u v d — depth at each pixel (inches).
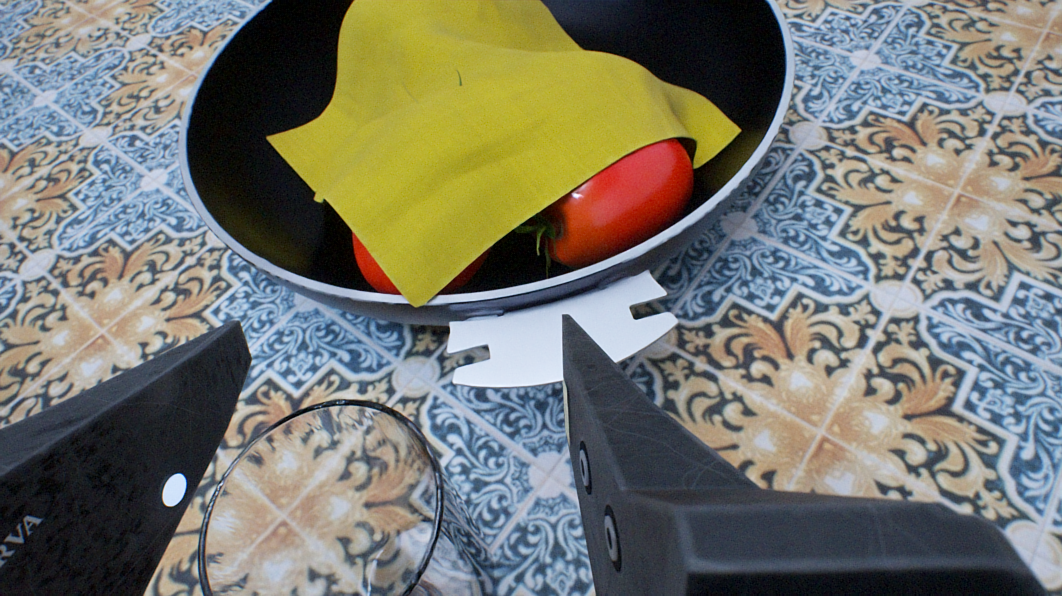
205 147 11.21
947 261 10.37
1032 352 9.30
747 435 9.06
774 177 11.85
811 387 9.37
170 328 11.36
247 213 11.04
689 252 11.06
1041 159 11.39
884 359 9.50
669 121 9.78
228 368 4.73
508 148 8.55
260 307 11.41
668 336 10.14
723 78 12.25
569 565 8.32
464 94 8.91
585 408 3.59
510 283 10.63
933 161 11.65
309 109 13.57
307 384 10.36
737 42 12.13
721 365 9.74
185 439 4.26
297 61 13.70
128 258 12.51
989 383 9.10
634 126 9.18
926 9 14.28
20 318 11.91
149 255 12.49
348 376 10.37
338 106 13.49
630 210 8.74
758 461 8.83
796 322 10.03
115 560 3.72
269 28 13.19
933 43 13.57
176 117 15.07
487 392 9.92
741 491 2.64
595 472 3.46
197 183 10.20
